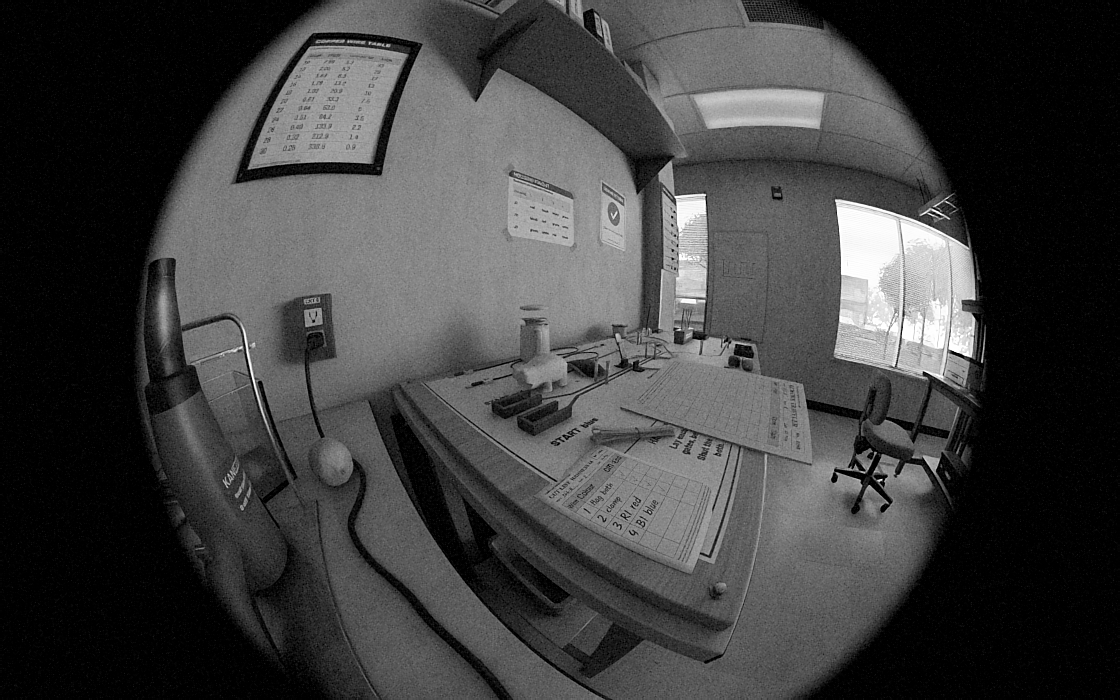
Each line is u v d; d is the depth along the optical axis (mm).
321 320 297
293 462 186
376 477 213
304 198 238
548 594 489
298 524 109
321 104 164
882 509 384
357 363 391
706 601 83
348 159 273
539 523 163
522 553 166
